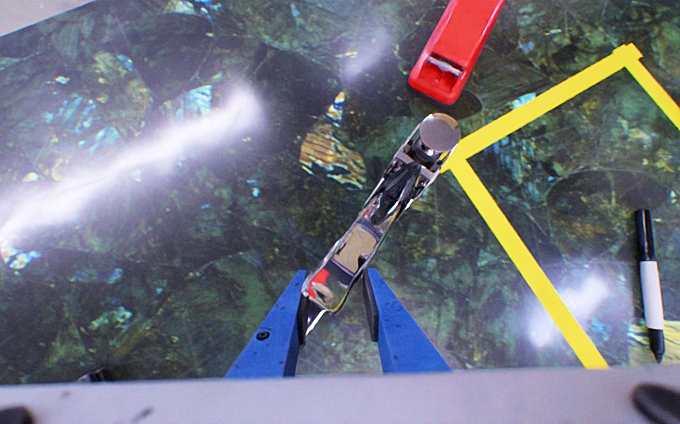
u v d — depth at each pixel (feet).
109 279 0.840
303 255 0.888
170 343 0.817
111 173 0.902
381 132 0.987
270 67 1.010
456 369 0.850
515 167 0.992
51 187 0.882
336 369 0.830
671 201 1.003
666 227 0.982
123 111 0.944
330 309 0.289
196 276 0.857
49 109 0.930
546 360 0.871
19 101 0.929
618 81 1.089
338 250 0.379
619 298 0.923
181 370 0.805
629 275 0.940
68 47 0.977
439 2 1.110
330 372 0.827
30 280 0.827
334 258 0.366
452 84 0.959
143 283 0.844
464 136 1.003
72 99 0.942
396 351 0.231
